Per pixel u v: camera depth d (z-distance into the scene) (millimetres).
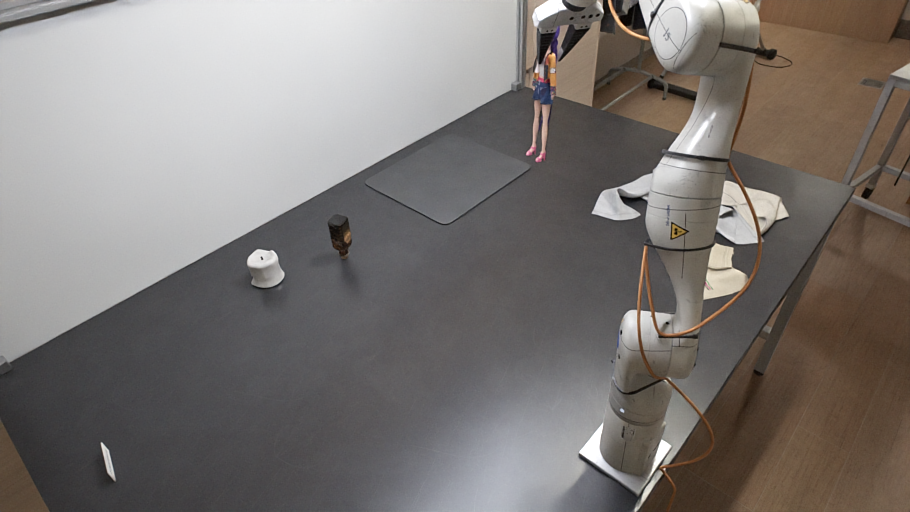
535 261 1431
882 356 2170
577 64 2647
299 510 965
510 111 2080
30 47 1056
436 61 1858
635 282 1355
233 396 1155
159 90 1256
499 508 951
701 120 724
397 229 1562
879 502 1747
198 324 1318
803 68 4225
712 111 715
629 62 4321
